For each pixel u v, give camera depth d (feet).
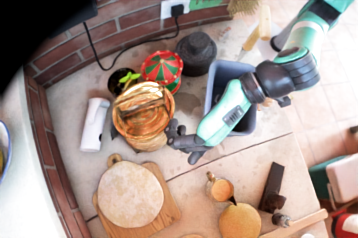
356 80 5.884
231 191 2.356
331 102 5.761
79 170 1.969
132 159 2.130
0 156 0.830
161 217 2.264
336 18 1.523
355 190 5.086
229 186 2.429
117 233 2.152
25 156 0.969
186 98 2.171
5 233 0.990
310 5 1.547
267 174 2.572
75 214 1.880
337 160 5.347
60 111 1.761
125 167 2.050
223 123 1.356
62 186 1.769
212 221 2.483
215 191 2.396
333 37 5.424
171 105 1.547
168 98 1.534
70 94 1.757
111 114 1.967
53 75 1.515
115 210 2.091
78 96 1.797
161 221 2.270
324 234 2.915
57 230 1.140
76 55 1.470
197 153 1.613
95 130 1.777
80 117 1.860
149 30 1.730
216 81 2.111
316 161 5.908
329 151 5.975
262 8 1.363
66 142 1.862
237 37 2.170
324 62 5.494
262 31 1.416
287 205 2.702
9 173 0.942
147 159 2.177
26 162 0.980
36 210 1.057
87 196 2.044
